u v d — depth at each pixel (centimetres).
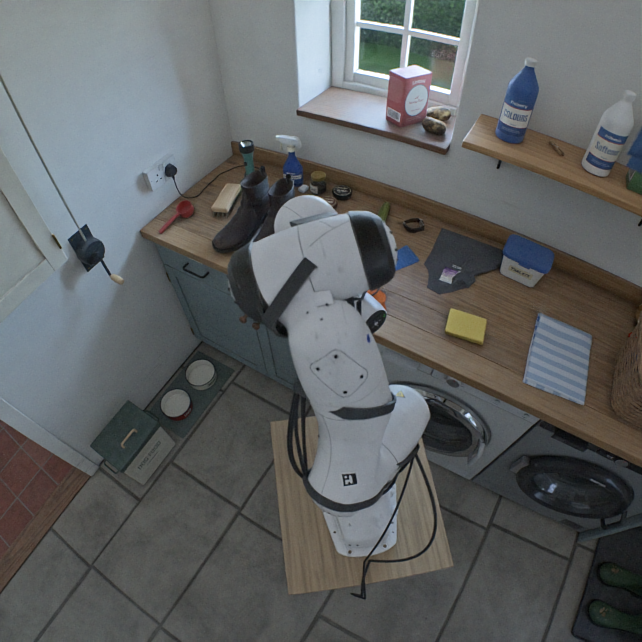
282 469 97.8
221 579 159.8
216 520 175.1
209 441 197.4
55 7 84.7
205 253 144.5
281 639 145.2
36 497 179.3
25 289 102.5
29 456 192.2
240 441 197.1
